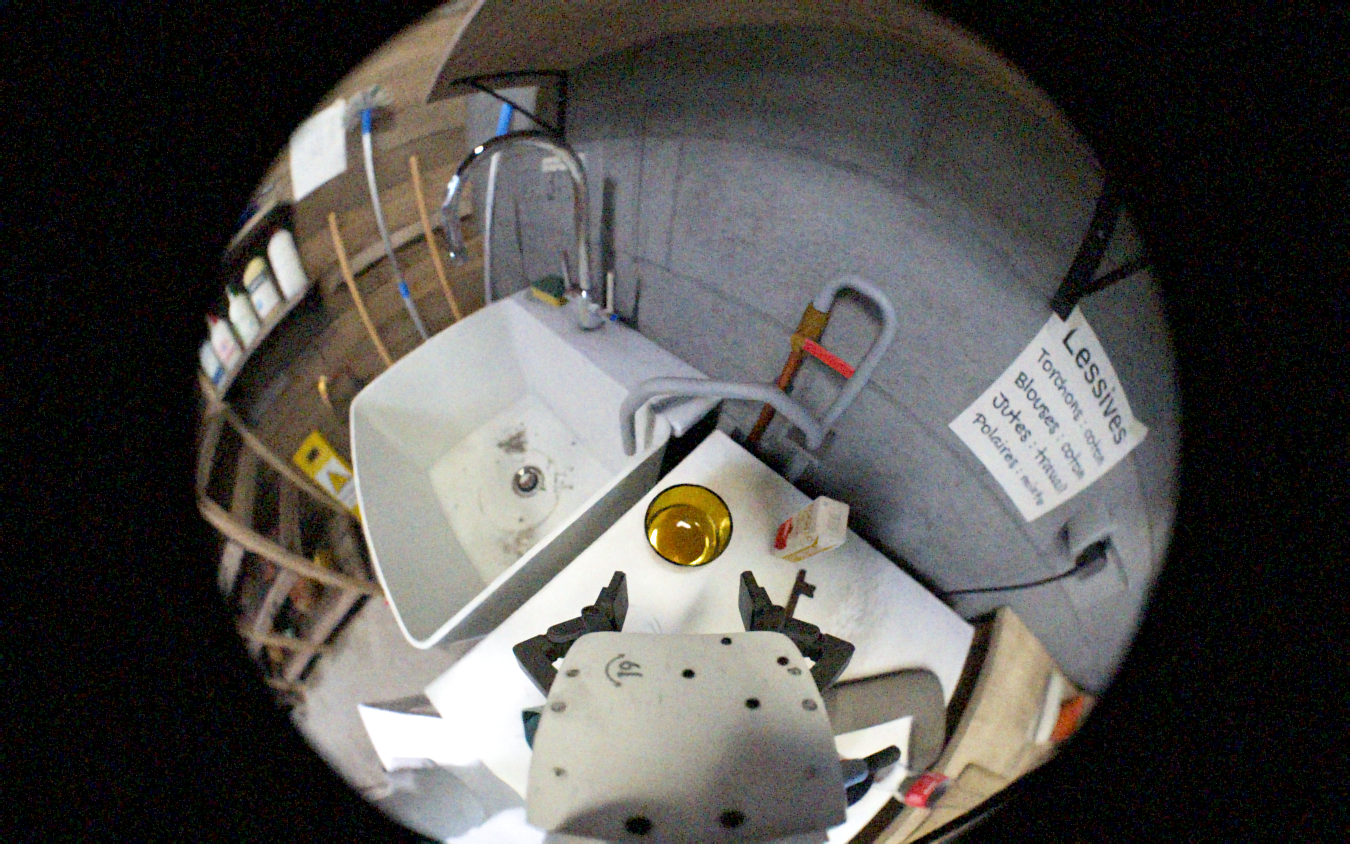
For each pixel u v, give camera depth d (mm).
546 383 659
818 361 307
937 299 172
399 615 165
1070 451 102
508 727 136
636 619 244
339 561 518
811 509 239
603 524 391
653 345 474
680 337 442
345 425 618
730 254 292
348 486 653
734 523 320
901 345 224
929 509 292
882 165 127
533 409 734
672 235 322
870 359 225
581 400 551
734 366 404
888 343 204
